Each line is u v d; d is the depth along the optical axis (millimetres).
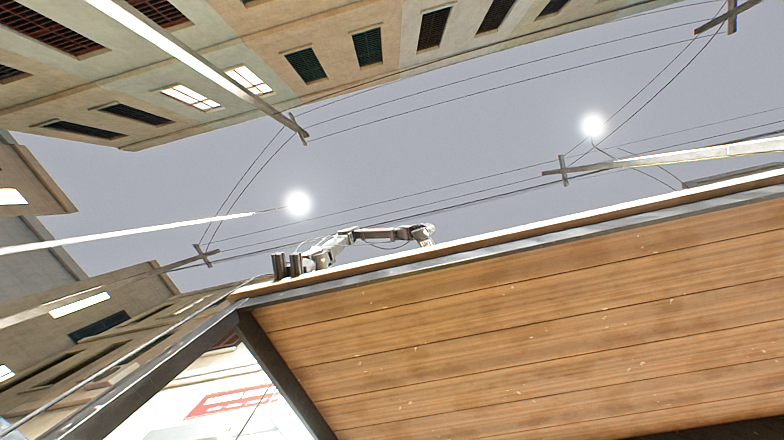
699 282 378
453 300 390
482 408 462
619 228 311
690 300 388
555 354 422
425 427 479
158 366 234
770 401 453
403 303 392
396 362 429
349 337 413
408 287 383
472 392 450
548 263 370
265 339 405
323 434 452
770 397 450
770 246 359
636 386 444
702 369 431
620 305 392
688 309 393
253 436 2726
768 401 453
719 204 306
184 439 2844
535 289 383
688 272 373
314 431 432
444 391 450
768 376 435
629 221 322
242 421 2905
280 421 2263
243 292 388
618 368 431
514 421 473
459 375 438
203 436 2822
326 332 410
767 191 311
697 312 395
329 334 412
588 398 453
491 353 422
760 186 333
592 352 422
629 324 403
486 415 468
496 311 396
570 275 376
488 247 354
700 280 377
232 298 391
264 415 2916
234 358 4398
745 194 319
